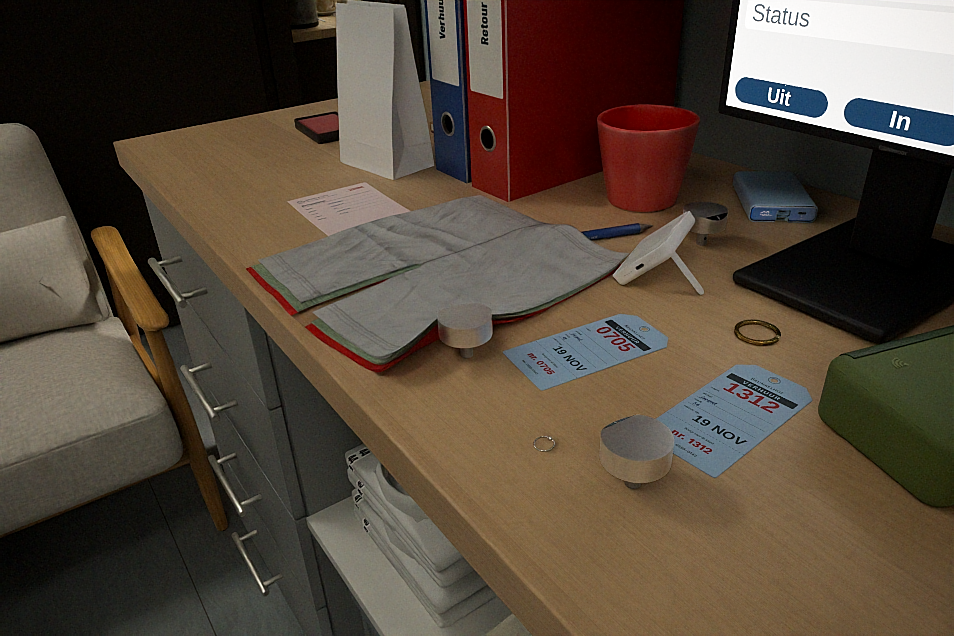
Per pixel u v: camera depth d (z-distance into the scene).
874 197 0.627
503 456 0.464
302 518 1.010
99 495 1.386
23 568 1.580
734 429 0.476
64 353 1.542
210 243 0.779
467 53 0.810
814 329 0.577
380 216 0.821
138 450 1.391
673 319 0.600
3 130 1.662
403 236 0.753
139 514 1.706
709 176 0.886
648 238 0.693
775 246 0.710
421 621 0.846
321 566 1.054
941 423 0.397
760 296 0.627
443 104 0.888
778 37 0.626
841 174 0.811
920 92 0.546
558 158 0.863
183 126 2.210
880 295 0.591
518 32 0.756
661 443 0.413
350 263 0.695
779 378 0.522
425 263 0.688
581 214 0.802
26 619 1.465
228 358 1.020
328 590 1.083
